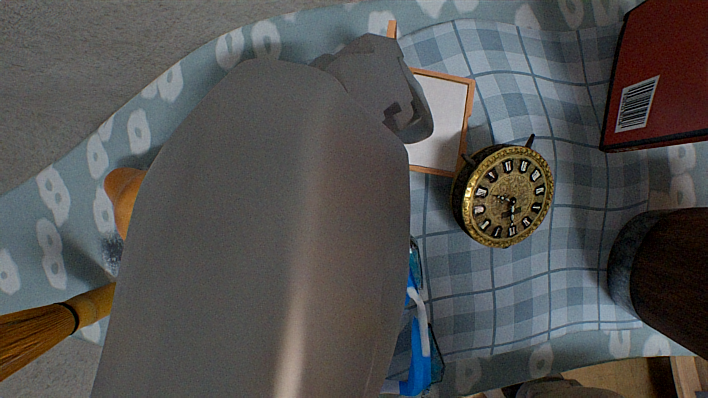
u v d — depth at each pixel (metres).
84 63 0.241
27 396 0.288
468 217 0.153
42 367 0.298
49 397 0.302
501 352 0.188
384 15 0.177
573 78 0.174
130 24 0.203
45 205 0.192
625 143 0.153
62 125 0.351
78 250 0.194
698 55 0.125
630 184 0.178
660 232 0.146
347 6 0.178
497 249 0.184
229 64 0.182
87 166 0.189
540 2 0.173
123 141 0.187
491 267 0.185
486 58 0.176
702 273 0.121
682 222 0.140
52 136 0.337
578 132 0.178
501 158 0.142
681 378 0.962
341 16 0.178
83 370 0.333
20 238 0.194
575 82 0.174
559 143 0.178
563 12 0.173
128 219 0.119
